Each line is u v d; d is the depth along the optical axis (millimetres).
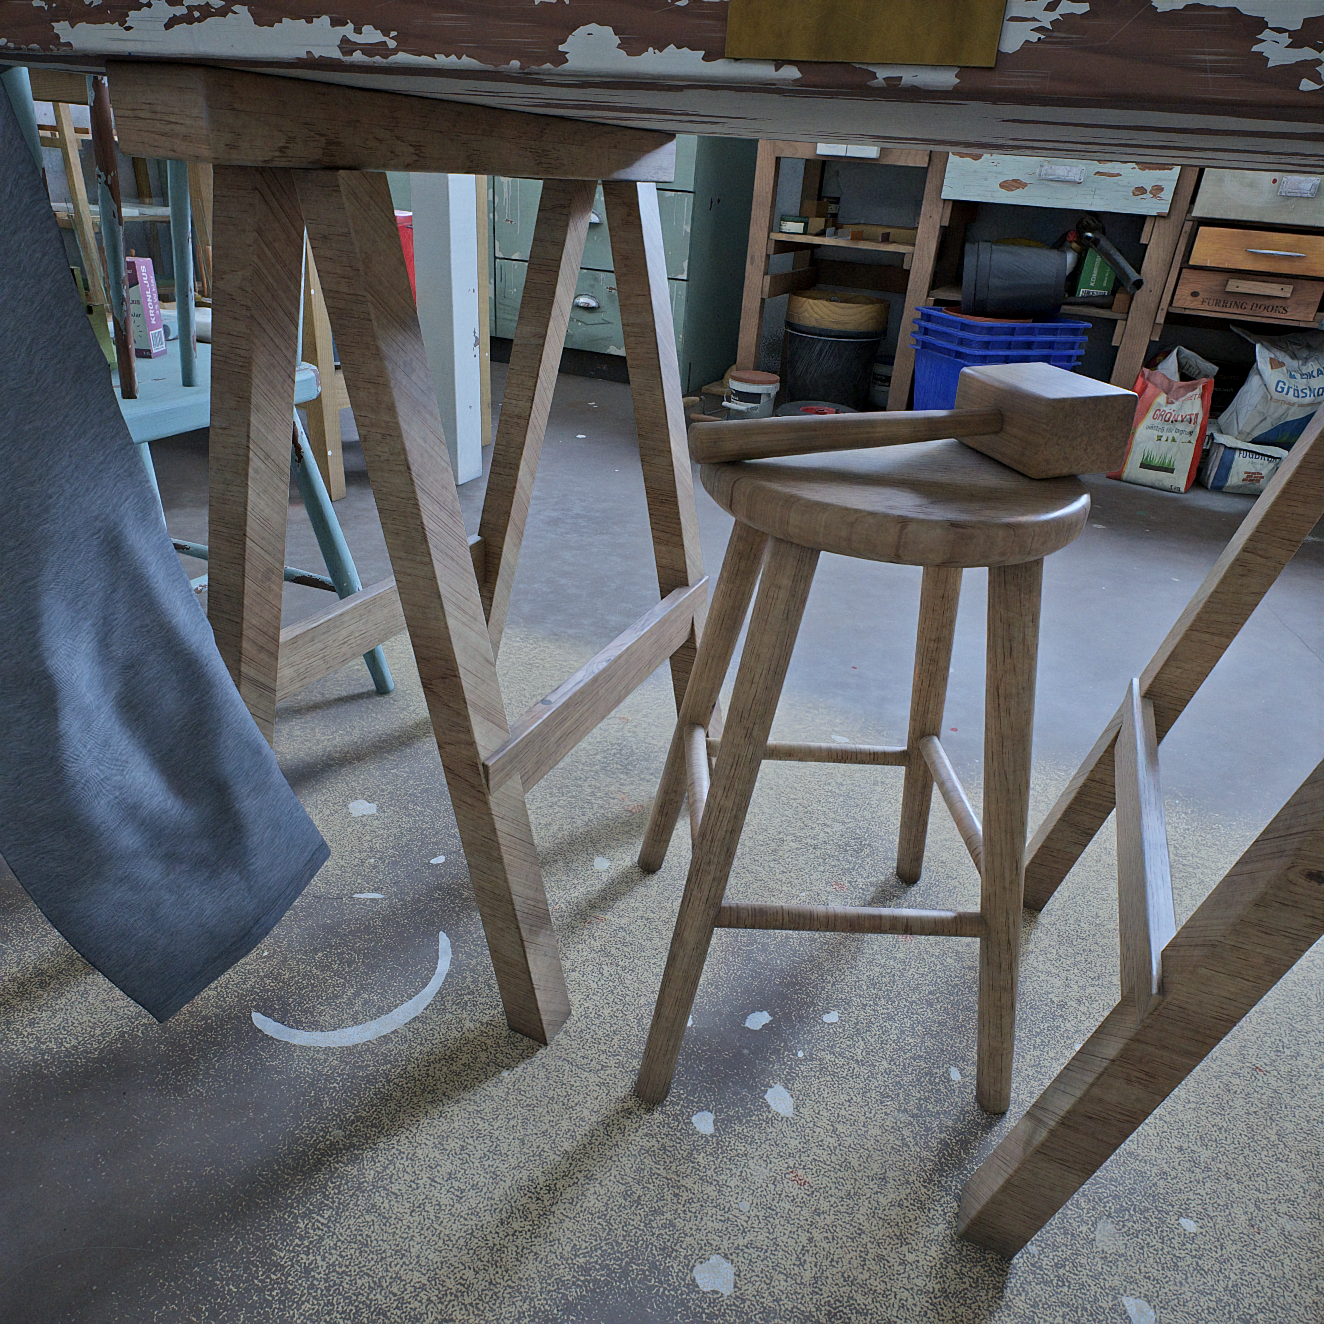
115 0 458
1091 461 663
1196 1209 723
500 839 737
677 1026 746
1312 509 762
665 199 2908
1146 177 2387
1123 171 2402
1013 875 706
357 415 624
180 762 717
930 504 597
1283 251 2315
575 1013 848
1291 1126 794
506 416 1044
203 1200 678
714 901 708
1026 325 2469
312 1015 827
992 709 669
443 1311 623
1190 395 2431
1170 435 2464
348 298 590
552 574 1738
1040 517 586
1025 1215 655
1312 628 1754
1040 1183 638
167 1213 668
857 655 1526
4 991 827
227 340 644
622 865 1031
